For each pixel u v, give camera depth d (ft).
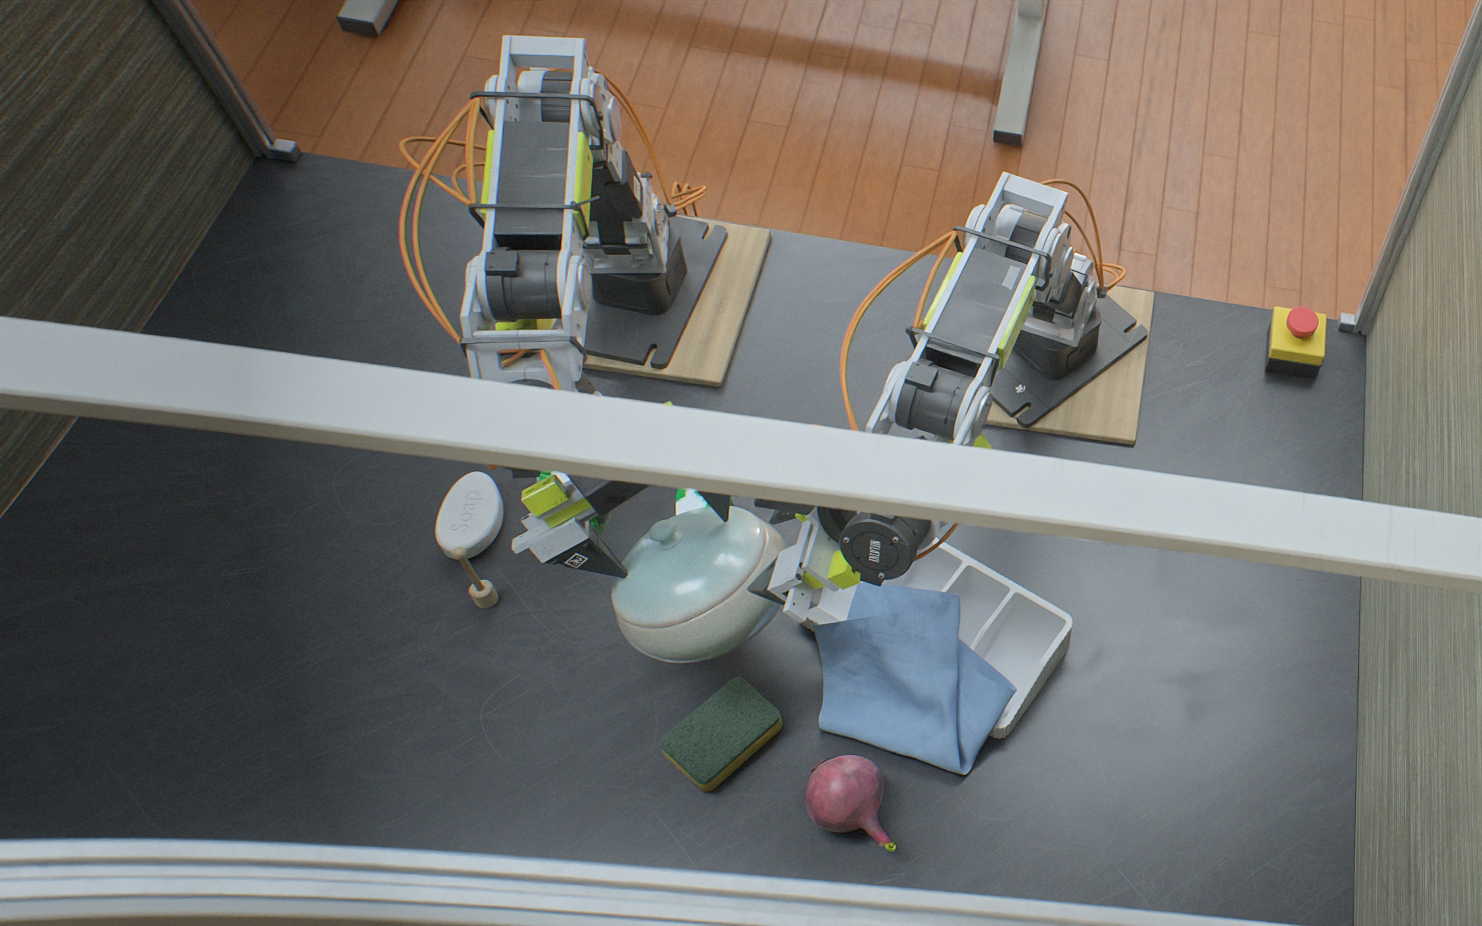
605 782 4.701
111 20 4.954
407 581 4.934
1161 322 6.104
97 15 4.900
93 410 2.149
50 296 4.867
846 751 4.889
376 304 5.467
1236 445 5.838
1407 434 5.162
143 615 4.743
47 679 4.610
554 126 4.203
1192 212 10.008
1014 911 2.021
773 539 4.582
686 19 10.065
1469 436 4.309
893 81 10.127
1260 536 2.354
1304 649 5.404
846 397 4.179
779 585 4.174
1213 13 11.129
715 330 5.628
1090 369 5.817
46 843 1.881
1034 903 2.032
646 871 1.965
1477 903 3.603
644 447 2.238
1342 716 5.288
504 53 4.268
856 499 2.268
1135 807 4.966
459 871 1.928
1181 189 10.103
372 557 4.957
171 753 4.545
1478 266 4.511
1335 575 5.599
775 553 4.546
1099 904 4.774
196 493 4.975
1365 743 5.108
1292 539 2.362
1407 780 4.452
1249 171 10.319
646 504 5.234
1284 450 5.869
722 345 5.598
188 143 5.348
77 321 4.983
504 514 5.119
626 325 5.530
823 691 4.979
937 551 5.152
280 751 4.590
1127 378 5.867
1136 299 6.095
